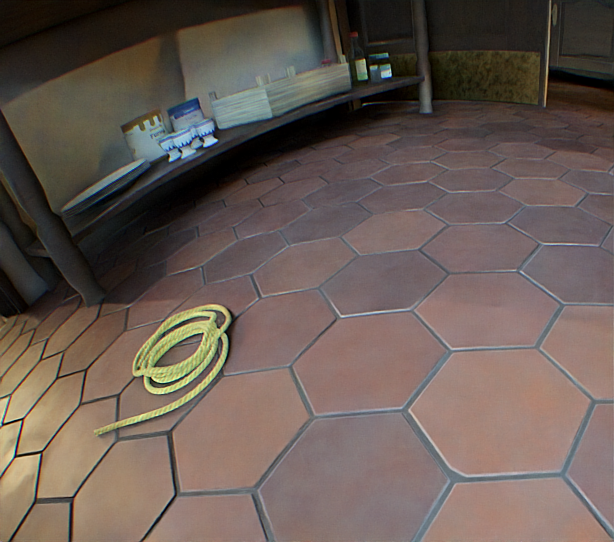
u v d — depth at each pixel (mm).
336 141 989
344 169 793
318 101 834
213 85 796
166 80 651
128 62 509
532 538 305
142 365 419
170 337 448
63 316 568
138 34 467
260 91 668
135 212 841
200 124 599
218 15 615
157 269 599
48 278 652
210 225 685
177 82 686
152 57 558
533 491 326
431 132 966
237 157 1058
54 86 377
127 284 587
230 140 652
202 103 809
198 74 724
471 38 1006
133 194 527
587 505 320
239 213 699
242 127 740
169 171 570
